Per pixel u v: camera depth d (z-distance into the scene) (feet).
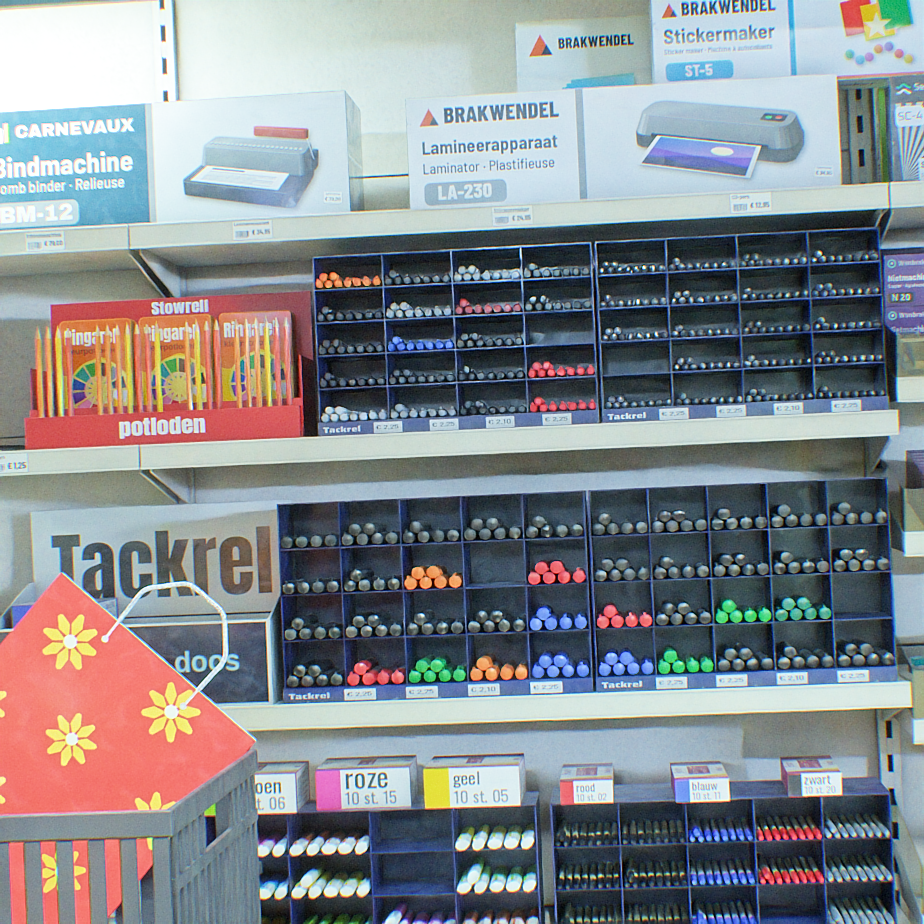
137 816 5.549
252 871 6.686
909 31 9.679
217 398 9.701
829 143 9.530
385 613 9.907
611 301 9.529
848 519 9.421
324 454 9.539
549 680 9.497
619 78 10.151
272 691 9.596
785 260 9.462
